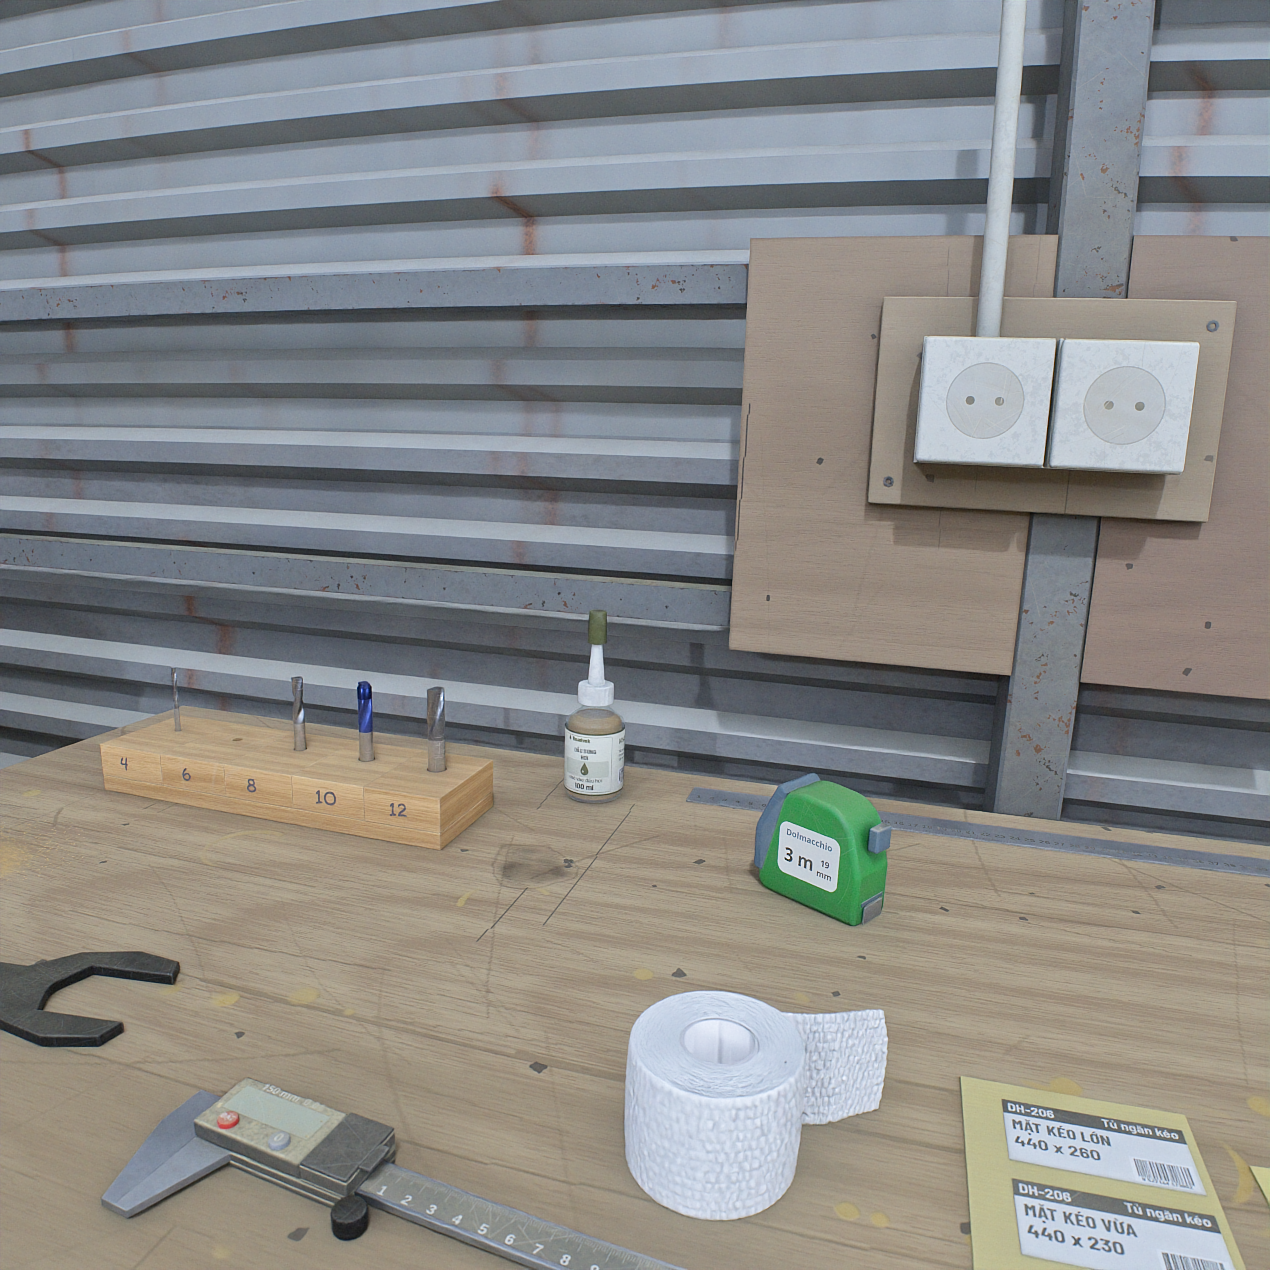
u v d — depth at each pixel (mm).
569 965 459
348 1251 286
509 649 892
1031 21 684
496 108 800
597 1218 304
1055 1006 434
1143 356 571
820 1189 320
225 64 879
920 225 736
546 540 856
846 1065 349
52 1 915
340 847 582
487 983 440
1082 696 747
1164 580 644
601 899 528
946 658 698
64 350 999
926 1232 301
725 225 779
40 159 949
